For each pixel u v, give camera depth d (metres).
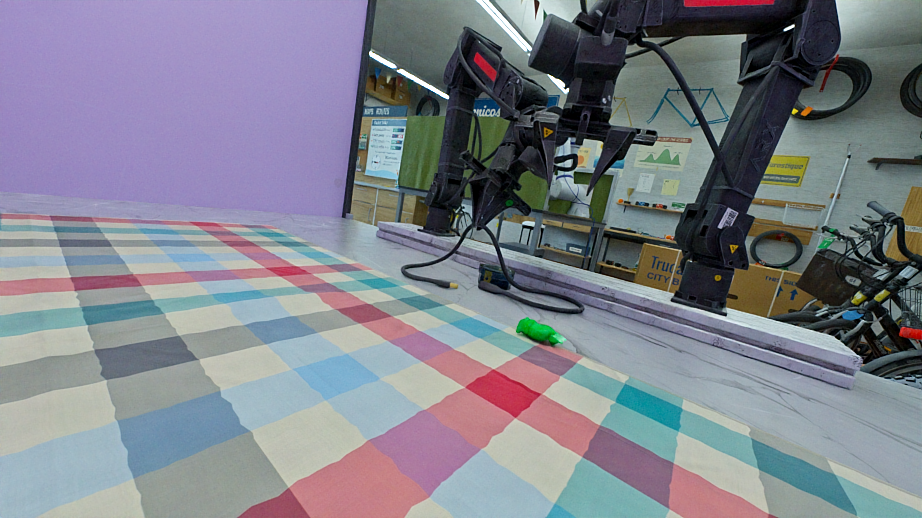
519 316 0.438
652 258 3.588
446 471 0.168
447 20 5.057
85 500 0.125
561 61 0.418
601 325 0.464
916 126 3.769
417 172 2.659
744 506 0.181
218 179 0.876
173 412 0.175
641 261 3.848
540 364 0.307
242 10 0.832
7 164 0.617
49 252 0.363
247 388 0.203
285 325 0.293
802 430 0.275
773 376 0.387
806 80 0.440
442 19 5.054
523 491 0.165
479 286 0.537
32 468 0.133
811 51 0.423
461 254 0.734
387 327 0.327
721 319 0.456
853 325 1.646
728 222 0.465
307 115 1.013
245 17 0.840
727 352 0.445
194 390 0.193
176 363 0.215
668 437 0.231
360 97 1.113
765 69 0.444
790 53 0.435
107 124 0.702
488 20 4.853
